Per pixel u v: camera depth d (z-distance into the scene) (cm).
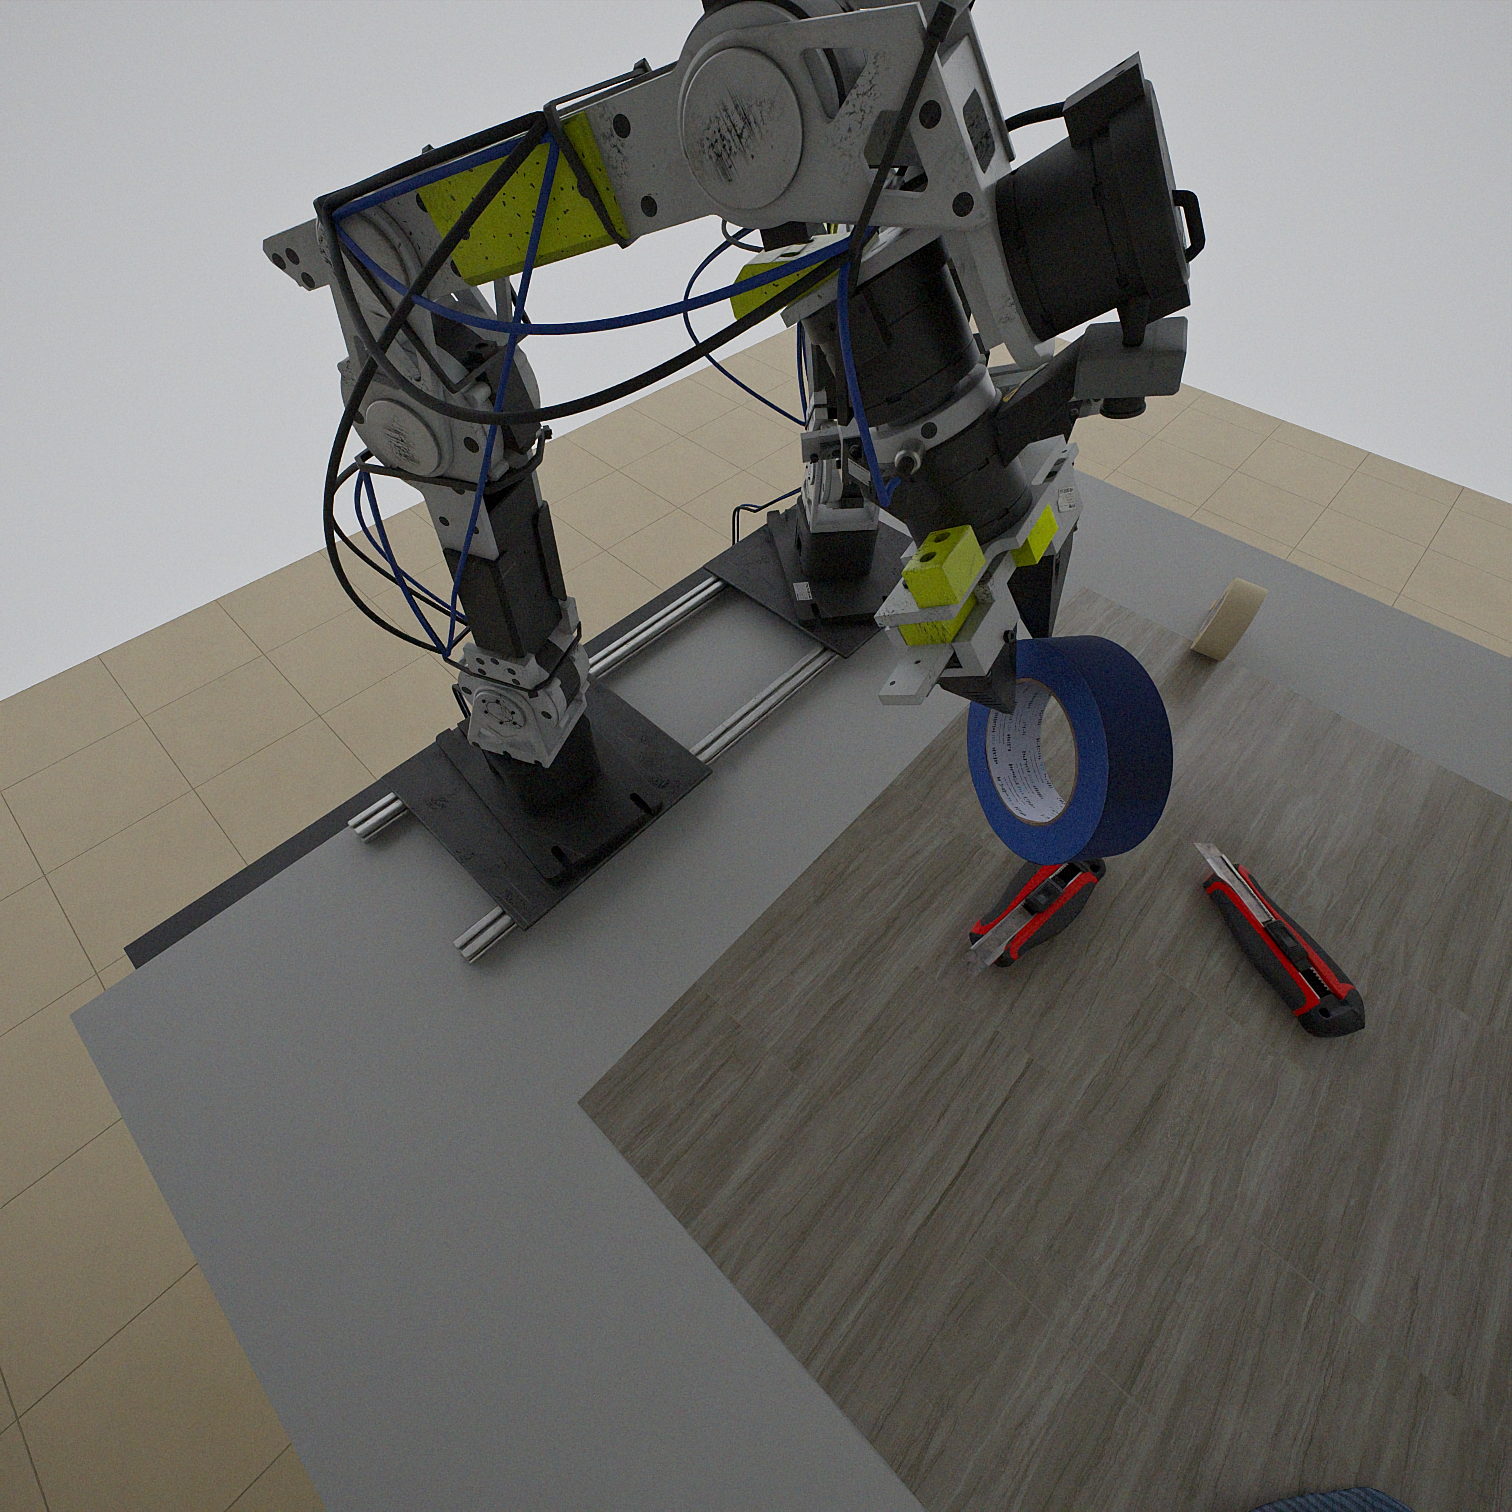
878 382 29.6
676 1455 44.1
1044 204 24.2
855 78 24.9
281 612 200.2
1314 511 237.3
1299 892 67.6
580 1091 56.3
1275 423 270.4
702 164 24.7
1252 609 78.7
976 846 69.9
